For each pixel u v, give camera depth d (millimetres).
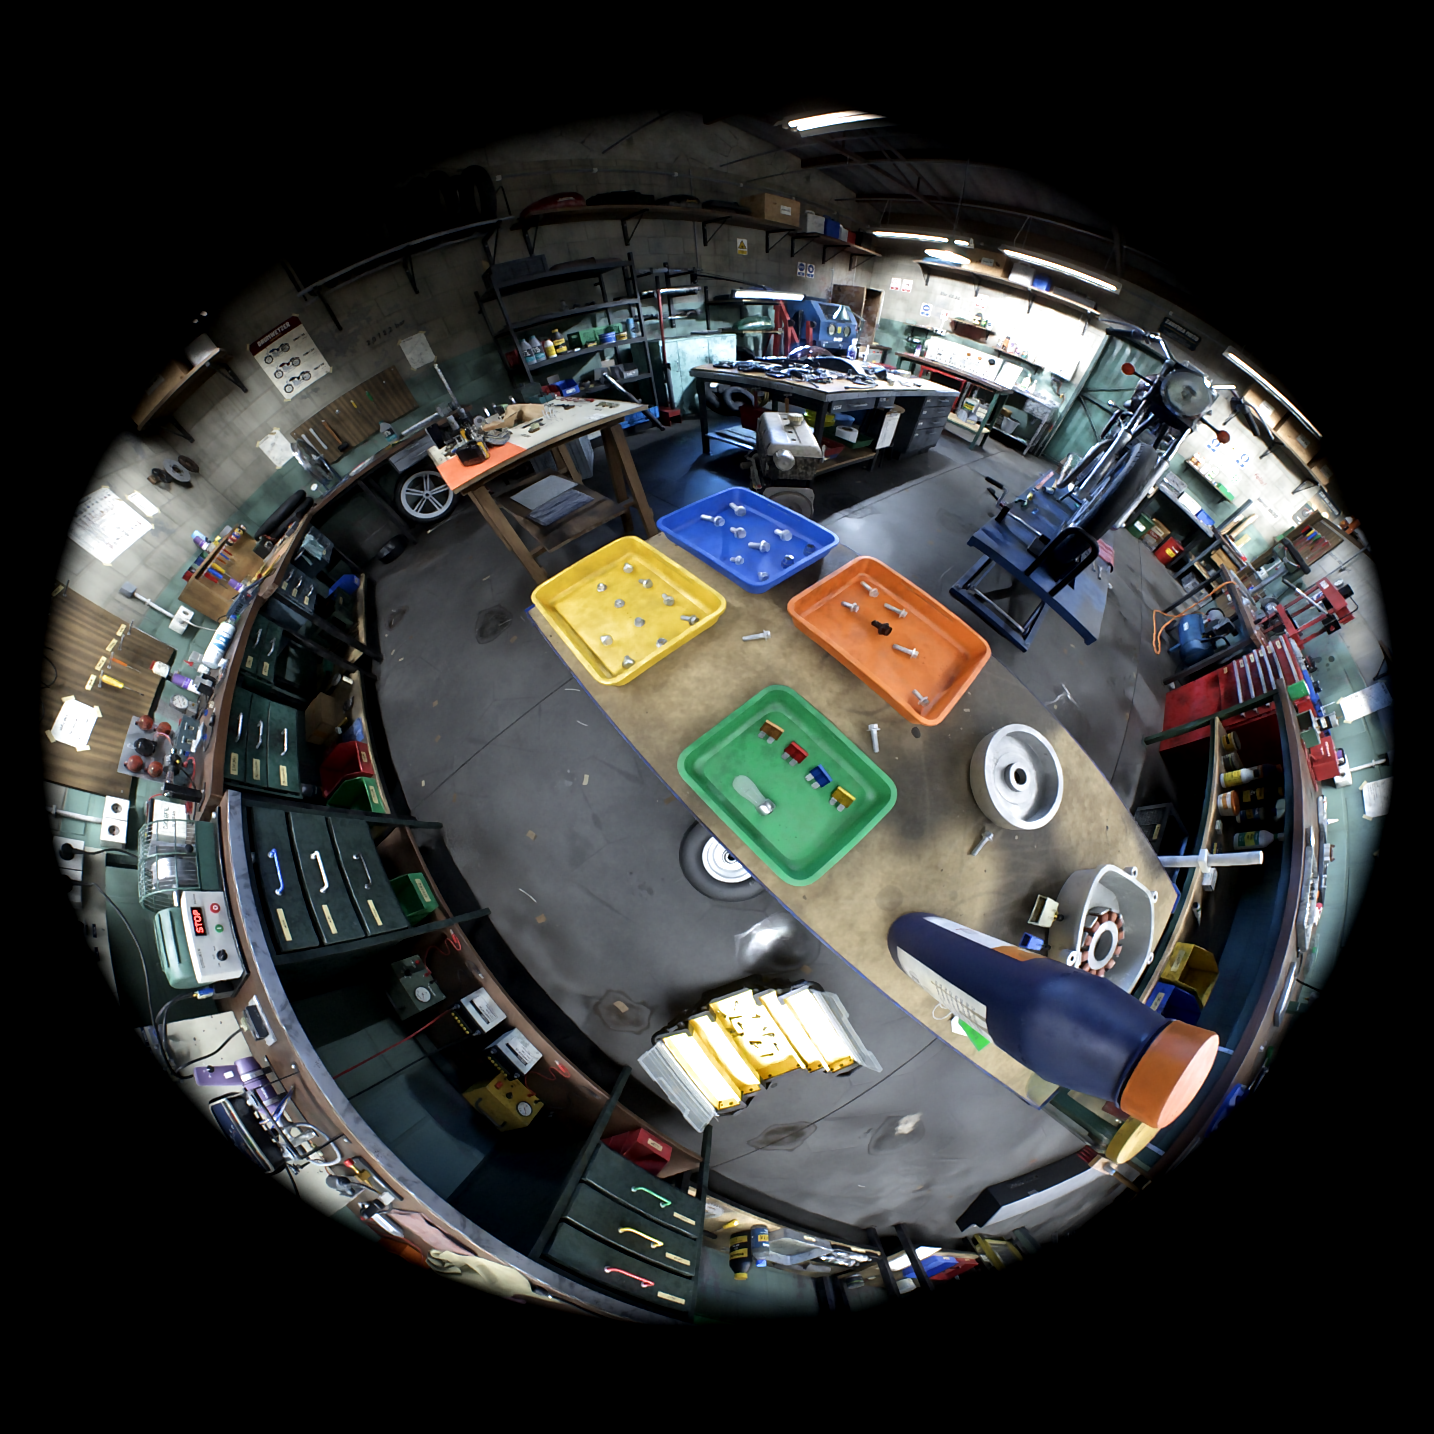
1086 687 1174
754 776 281
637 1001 825
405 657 1429
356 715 1124
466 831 1067
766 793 275
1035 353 1284
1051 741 275
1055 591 742
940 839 250
